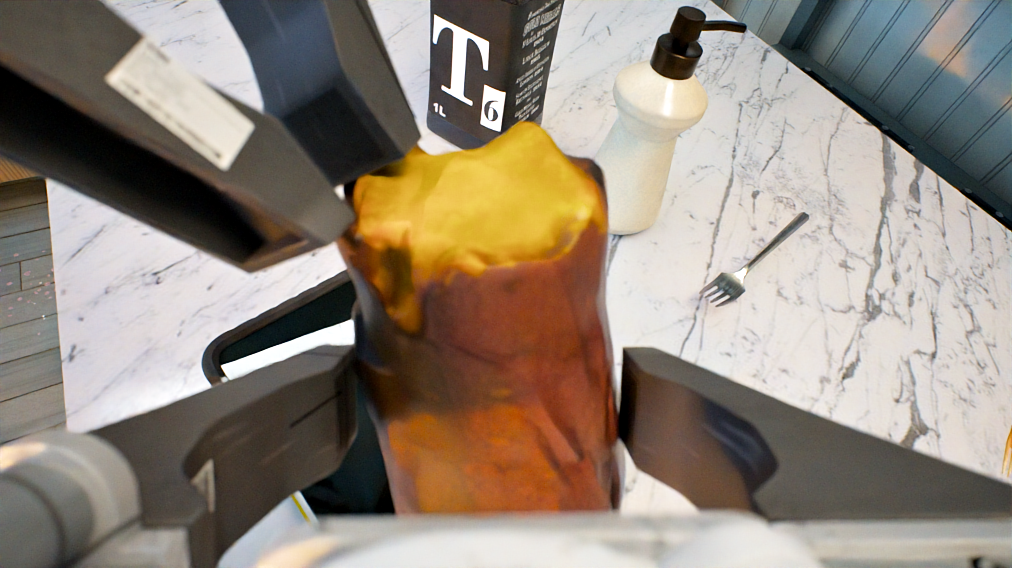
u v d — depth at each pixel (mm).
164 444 84
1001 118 913
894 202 536
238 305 364
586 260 111
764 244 473
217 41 538
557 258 104
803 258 470
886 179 558
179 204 93
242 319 359
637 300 416
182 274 373
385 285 114
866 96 1092
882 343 424
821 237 490
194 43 531
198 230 95
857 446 88
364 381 137
